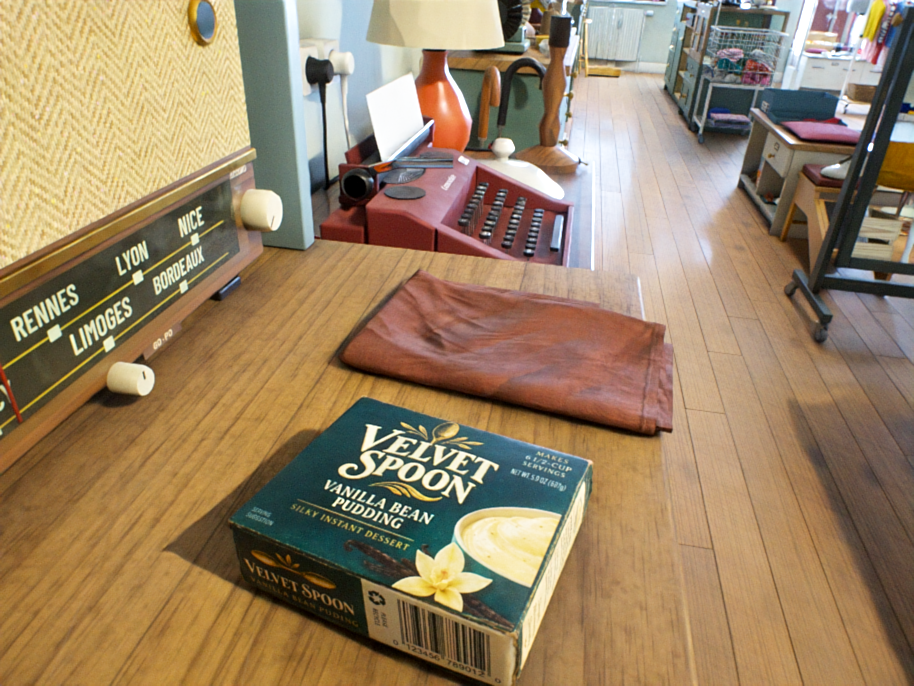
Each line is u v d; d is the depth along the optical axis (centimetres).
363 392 35.0
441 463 24.7
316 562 20.8
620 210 333.1
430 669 21.3
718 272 267.9
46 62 25.0
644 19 792.4
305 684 20.7
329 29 105.9
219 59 37.1
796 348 214.6
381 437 26.2
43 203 25.8
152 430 31.4
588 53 820.6
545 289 47.3
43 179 25.7
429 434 26.5
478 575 20.1
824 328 218.2
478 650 19.4
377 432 26.5
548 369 36.1
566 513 22.6
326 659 21.5
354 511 22.4
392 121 80.6
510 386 33.9
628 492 29.1
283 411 33.2
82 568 24.2
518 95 172.7
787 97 334.5
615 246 288.5
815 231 263.3
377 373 36.2
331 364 37.3
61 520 26.2
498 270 49.9
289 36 43.7
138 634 21.9
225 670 21.0
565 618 23.2
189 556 24.9
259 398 34.1
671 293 248.0
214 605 23.1
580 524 25.3
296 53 45.1
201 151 36.5
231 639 21.9
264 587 23.2
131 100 30.2
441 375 34.8
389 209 68.2
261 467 29.5
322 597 21.7
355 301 44.3
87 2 26.7
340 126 116.8
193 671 20.9
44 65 24.9
